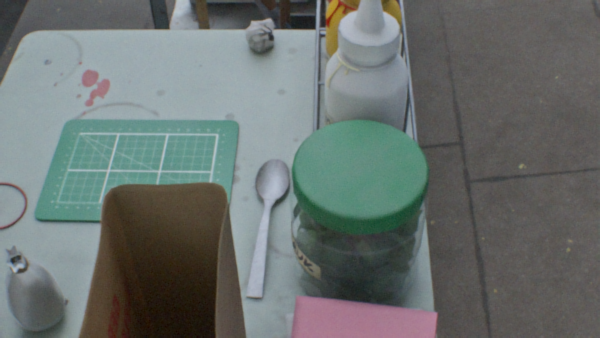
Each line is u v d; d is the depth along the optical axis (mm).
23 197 710
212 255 502
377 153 566
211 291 532
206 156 737
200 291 531
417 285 634
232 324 473
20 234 679
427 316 538
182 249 495
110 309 442
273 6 1230
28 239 675
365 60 600
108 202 450
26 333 609
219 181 714
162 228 479
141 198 459
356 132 582
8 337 606
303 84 811
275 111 783
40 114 788
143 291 527
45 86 819
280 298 628
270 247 665
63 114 787
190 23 1473
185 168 727
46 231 681
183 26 1467
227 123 768
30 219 691
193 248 495
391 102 625
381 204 532
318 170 556
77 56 853
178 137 756
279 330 608
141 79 822
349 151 568
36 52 860
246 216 689
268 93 802
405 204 532
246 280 641
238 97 799
